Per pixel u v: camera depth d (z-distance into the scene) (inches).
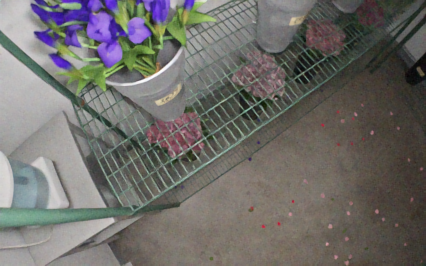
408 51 63.24
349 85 65.39
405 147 59.78
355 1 29.69
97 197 27.95
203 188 58.13
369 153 59.64
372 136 60.96
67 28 10.41
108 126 40.93
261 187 57.97
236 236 54.78
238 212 56.40
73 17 9.12
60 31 10.19
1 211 7.70
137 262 52.96
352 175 58.13
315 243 53.64
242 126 56.58
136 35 11.52
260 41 29.87
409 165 58.21
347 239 53.36
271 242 54.15
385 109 63.21
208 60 47.36
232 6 34.39
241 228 55.30
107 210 19.26
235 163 59.71
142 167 59.69
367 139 60.76
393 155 59.24
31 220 9.63
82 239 26.39
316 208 56.12
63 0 9.32
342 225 54.59
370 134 61.14
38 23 18.47
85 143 43.98
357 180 57.70
